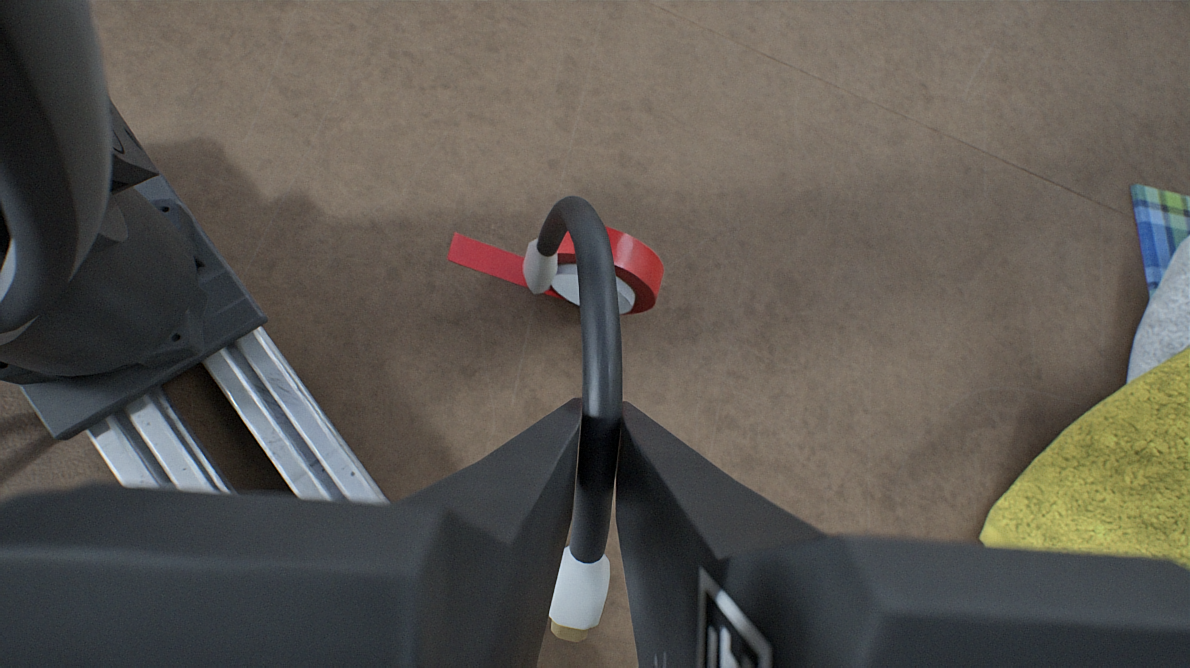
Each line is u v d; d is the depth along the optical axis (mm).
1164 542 235
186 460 191
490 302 246
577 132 277
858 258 289
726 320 266
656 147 283
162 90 243
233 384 200
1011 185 322
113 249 149
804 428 259
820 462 256
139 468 188
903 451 265
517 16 288
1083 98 353
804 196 293
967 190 315
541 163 269
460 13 282
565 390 242
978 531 262
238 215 236
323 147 250
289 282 232
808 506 250
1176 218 336
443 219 252
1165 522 235
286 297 231
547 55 285
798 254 283
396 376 231
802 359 268
